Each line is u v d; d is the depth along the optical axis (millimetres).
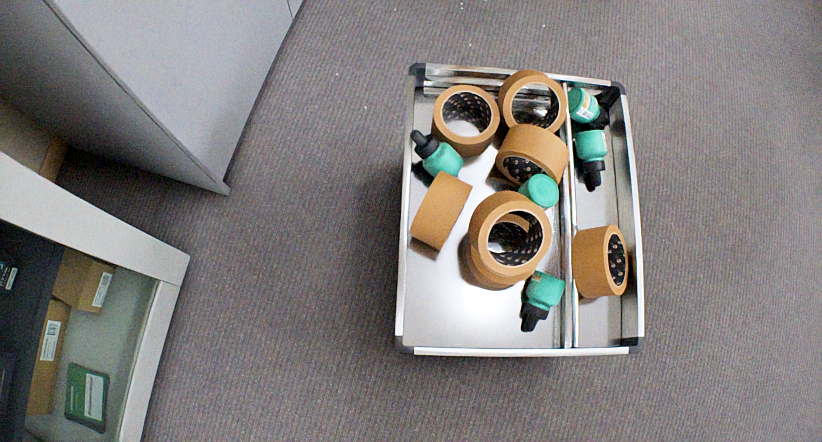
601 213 751
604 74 1249
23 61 604
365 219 1130
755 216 1152
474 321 704
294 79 1223
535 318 682
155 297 922
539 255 635
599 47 1273
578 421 1014
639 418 1014
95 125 864
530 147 669
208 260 1096
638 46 1281
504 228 727
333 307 1076
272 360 1041
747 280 1104
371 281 1093
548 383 1038
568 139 726
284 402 1017
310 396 1022
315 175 1155
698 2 1347
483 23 1280
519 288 718
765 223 1147
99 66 560
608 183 765
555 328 703
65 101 759
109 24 525
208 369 1030
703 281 1103
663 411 1017
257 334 1055
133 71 614
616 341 698
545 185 674
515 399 1028
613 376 1042
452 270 724
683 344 1061
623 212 731
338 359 1046
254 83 1054
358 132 1186
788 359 1044
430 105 793
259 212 1129
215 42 824
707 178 1177
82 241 638
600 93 788
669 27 1308
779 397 1016
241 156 1165
